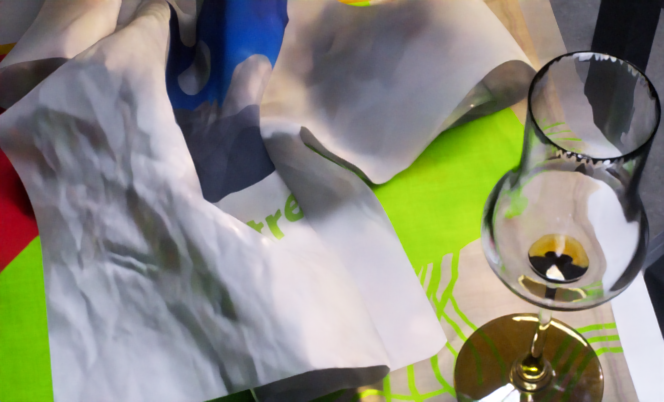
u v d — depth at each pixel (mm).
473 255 828
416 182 851
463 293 816
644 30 1194
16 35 898
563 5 2059
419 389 789
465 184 850
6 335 800
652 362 799
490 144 864
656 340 805
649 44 1217
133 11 908
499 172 854
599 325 808
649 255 1610
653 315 813
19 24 902
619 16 1181
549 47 899
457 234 835
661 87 1995
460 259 827
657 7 1182
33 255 824
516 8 912
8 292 813
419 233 834
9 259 823
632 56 1211
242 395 785
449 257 827
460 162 858
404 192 847
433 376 792
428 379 792
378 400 785
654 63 2014
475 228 837
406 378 792
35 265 821
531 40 900
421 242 832
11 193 843
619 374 794
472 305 813
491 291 818
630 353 802
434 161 858
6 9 908
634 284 822
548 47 899
